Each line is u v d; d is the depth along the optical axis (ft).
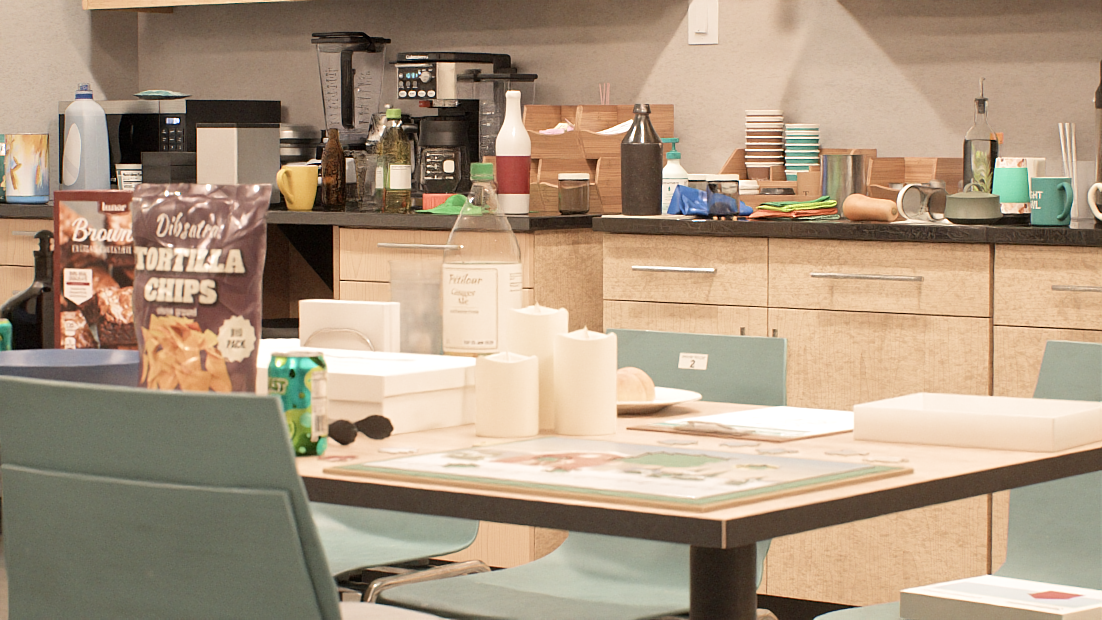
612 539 13.378
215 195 10.370
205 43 25.304
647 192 19.931
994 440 10.220
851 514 8.946
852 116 21.002
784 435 10.555
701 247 19.548
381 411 10.664
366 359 11.382
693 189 20.217
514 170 20.716
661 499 8.658
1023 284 17.949
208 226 10.313
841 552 18.940
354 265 21.369
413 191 22.907
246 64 24.990
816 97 21.196
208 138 22.207
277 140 22.813
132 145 24.187
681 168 20.412
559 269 20.569
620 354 13.553
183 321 10.319
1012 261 17.991
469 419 11.101
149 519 7.703
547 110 22.351
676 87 22.016
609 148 21.643
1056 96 19.916
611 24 22.389
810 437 10.574
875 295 18.668
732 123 21.695
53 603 8.041
